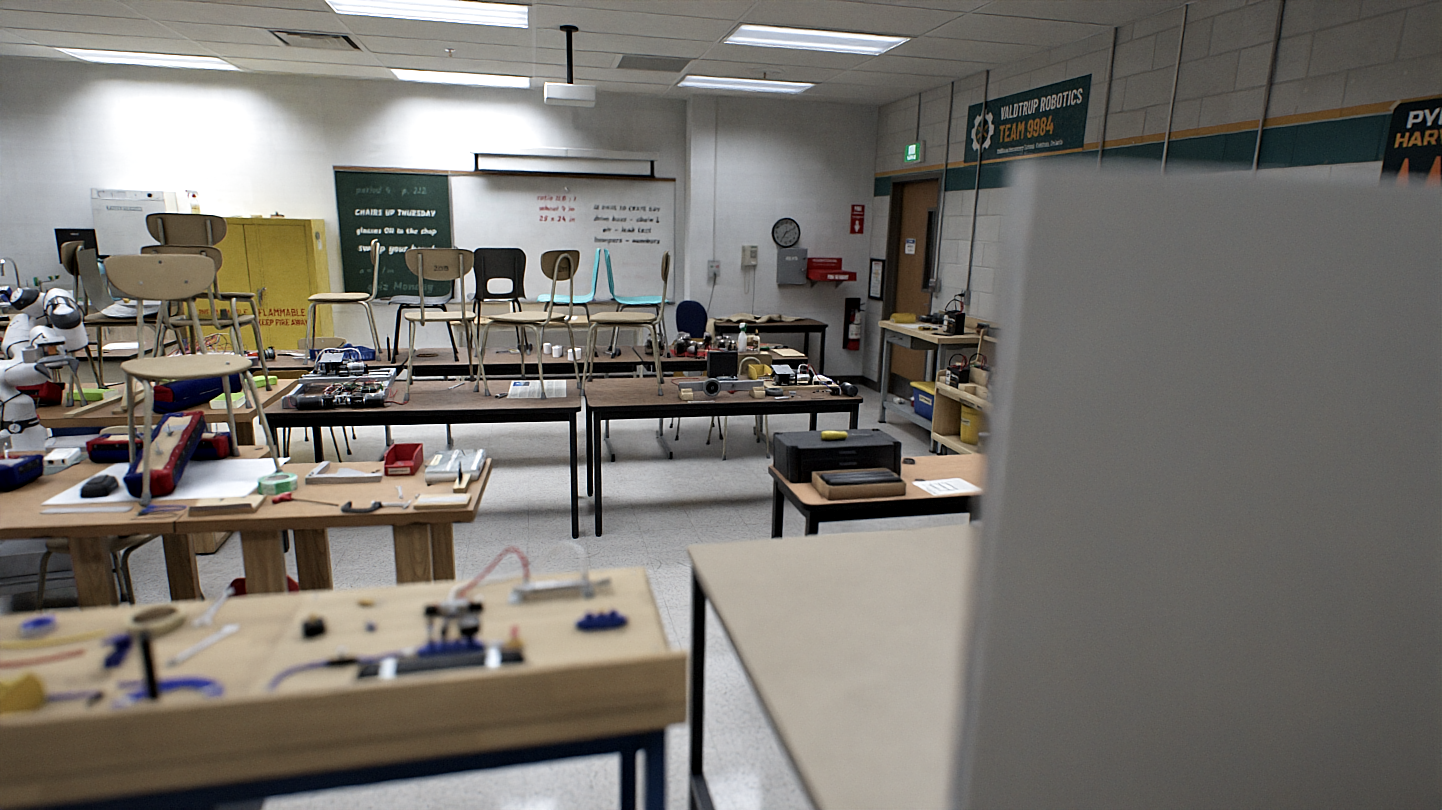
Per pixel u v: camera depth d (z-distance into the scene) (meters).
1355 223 0.724
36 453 3.136
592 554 4.103
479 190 7.683
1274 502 0.776
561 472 5.430
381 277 7.657
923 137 7.211
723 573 1.896
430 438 6.193
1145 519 0.742
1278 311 0.725
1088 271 0.667
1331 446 0.778
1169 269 0.686
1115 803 0.816
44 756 1.107
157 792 1.194
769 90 7.330
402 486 2.851
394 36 5.506
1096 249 0.664
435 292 7.800
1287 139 3.745
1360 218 0.724
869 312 8.497
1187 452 0.736
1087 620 0.752
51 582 3.364
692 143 7.764
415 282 7.737
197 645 1.453
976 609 0.727
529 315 4.441
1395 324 0.763
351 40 5.960
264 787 1.230
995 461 0.689
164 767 1.148
